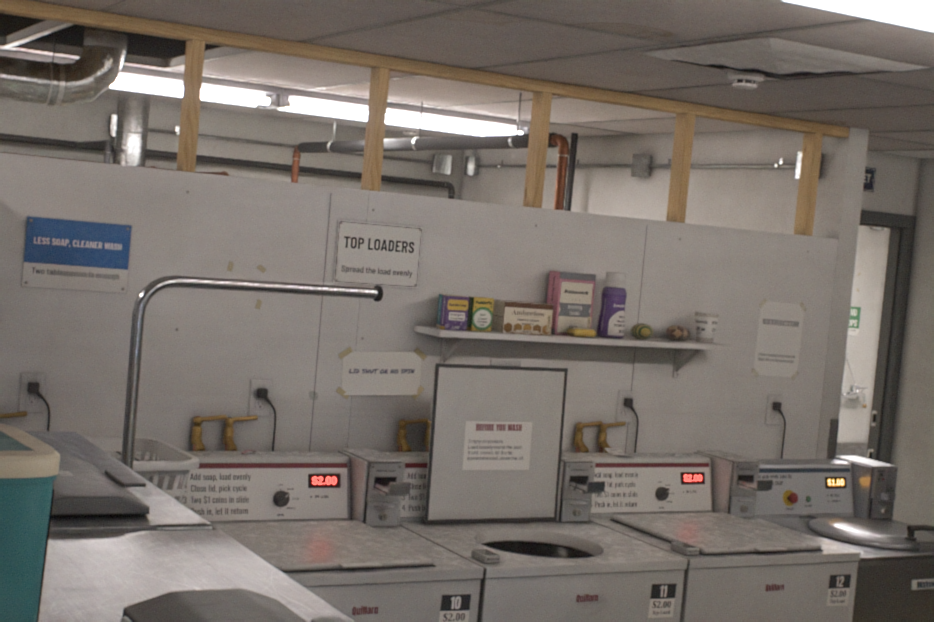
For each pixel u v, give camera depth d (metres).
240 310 4.299
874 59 3.592
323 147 6.751
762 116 5.208
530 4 3.272
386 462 4.201
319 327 4.429
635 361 5.028
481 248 4.684
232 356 4.300
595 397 4.959
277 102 5.856
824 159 5.529
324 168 7.696
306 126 7.624
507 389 4.393
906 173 6.496
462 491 4.335
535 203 4.772
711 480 4.907
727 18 3.214
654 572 4.079
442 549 3.973
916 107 4.603
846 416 9.716
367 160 4.495
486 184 7.851
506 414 4.396
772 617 4.313
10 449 1.215
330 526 4.050
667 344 4.865
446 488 4.307
